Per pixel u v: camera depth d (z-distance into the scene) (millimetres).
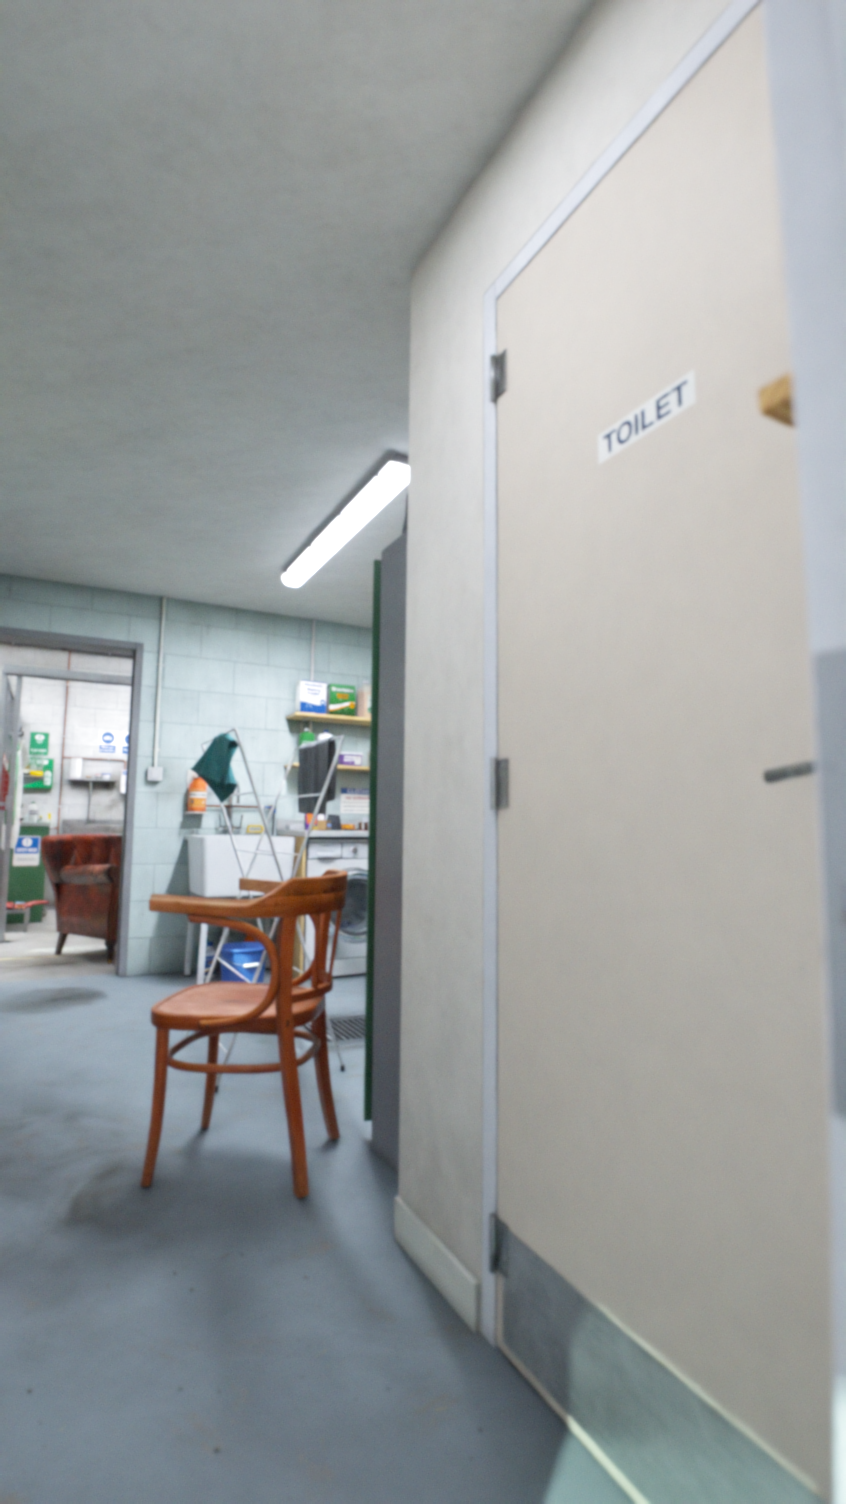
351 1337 1254
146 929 4320
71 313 1987
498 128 1440
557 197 1272
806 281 376
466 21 1235
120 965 4232
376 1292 1382
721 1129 853
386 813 2058
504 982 1279
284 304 1958
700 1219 870
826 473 361
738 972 848
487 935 1335
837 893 343
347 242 1741
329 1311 1324
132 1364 1174
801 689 797
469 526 1489
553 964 1159
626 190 1108
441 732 1543
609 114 1152
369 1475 974
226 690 4691
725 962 865
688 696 943
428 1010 1520
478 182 1544
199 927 4470
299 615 4937
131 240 1732
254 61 1306
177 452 2759
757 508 863
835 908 343
